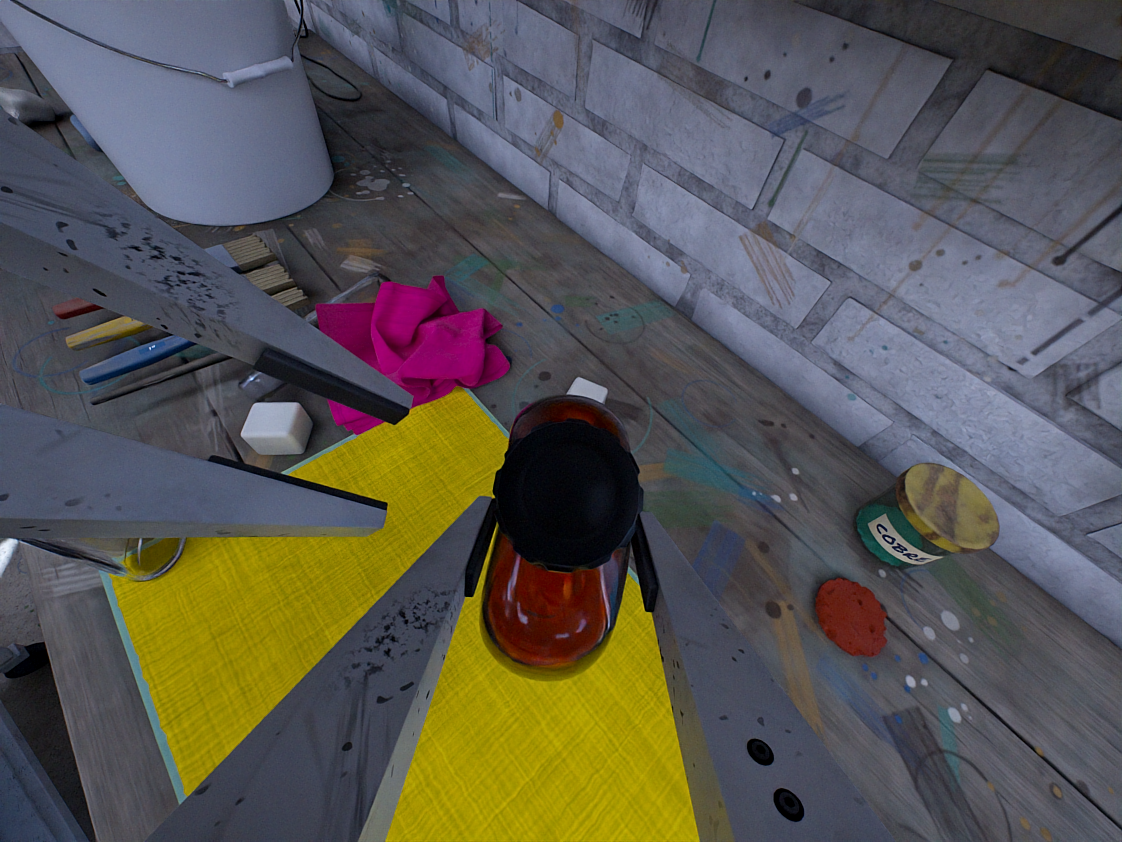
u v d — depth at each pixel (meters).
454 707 0.328
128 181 0.577
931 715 0.368
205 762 0.294
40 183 0.070
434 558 0.094
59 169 0.073
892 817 0.325
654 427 0.505
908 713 0.367
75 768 0.885
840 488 0.489
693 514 0.447
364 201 0.687
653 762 0.324
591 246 0.695
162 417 0.434
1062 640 0.420
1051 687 0.394
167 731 0.300
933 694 0.378
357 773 0.052
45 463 0.059
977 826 0.328
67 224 0.071
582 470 0.089
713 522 0.445
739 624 0.391
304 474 0.417
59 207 0.071
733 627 0.084
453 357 0.483
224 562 0.364
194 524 0.069
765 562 0.427
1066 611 0.438
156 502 0.066
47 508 0.057
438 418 0.471
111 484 0.063
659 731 0.335
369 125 0.829
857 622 0.394
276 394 0.466
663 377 0.552
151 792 0.283
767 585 0.414
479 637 0.357
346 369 0.099
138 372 0.460
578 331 0.580
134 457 0.066
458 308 0.576
